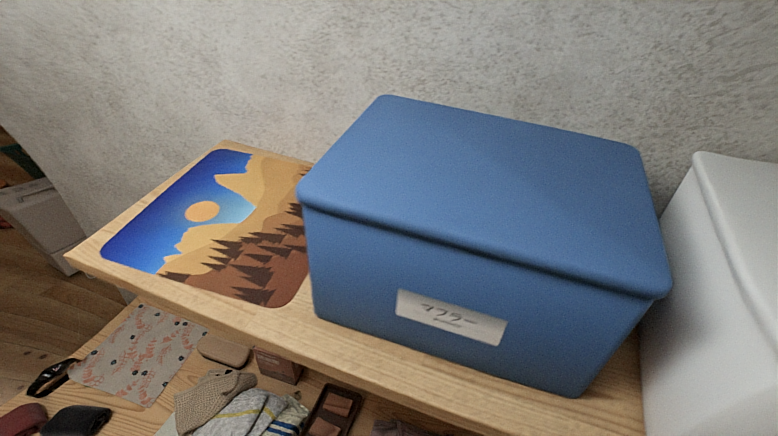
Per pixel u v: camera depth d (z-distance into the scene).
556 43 0.451
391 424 1.021
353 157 0.380
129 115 0.784
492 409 0.388
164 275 0.482
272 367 1.085
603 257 0.299
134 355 1.138
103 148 0.885
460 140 0.418
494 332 0.368
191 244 0.525
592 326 0.325
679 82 0.429
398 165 0.374
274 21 0.555
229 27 0.585
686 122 0.450
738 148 0.448
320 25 0.536
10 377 1.889
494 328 0.364
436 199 0.339
